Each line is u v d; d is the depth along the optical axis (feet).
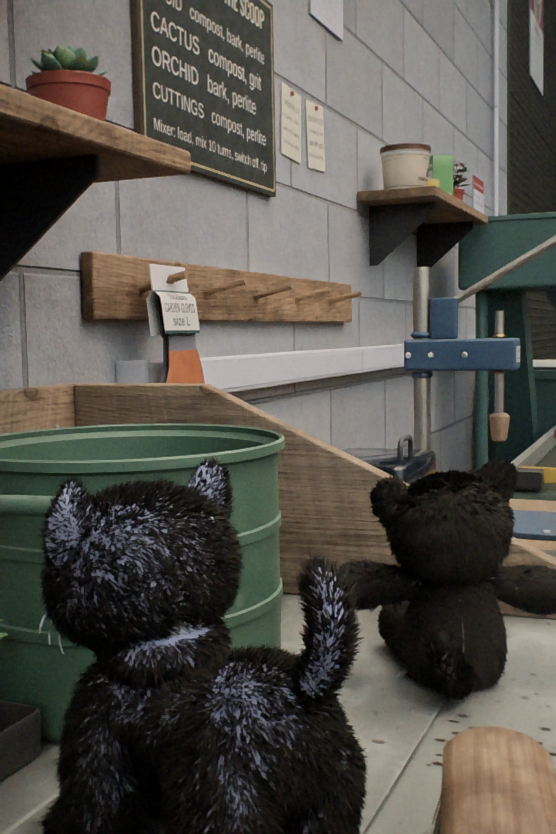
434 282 10.099
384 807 1.940
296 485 3.478
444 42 10.349
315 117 6.678
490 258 9.480
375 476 3.357
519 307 10.019
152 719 1.586
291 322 6.354
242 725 1.471
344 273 7.353
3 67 3.606
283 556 3.524
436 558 2.463
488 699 2.495
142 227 4.562
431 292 9.982
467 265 9.575
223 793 1.426
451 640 2.389
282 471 3.495
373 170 8.010
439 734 2.285
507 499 2.639
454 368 5.893
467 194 11.613
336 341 7.205
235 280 4.934
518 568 2.640
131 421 3.730
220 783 1.446
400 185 7.567
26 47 3.731
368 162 7.877
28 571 2.239
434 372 10.165
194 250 5.058
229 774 1.441
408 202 7.675
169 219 4.804
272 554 2.509
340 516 3.422
